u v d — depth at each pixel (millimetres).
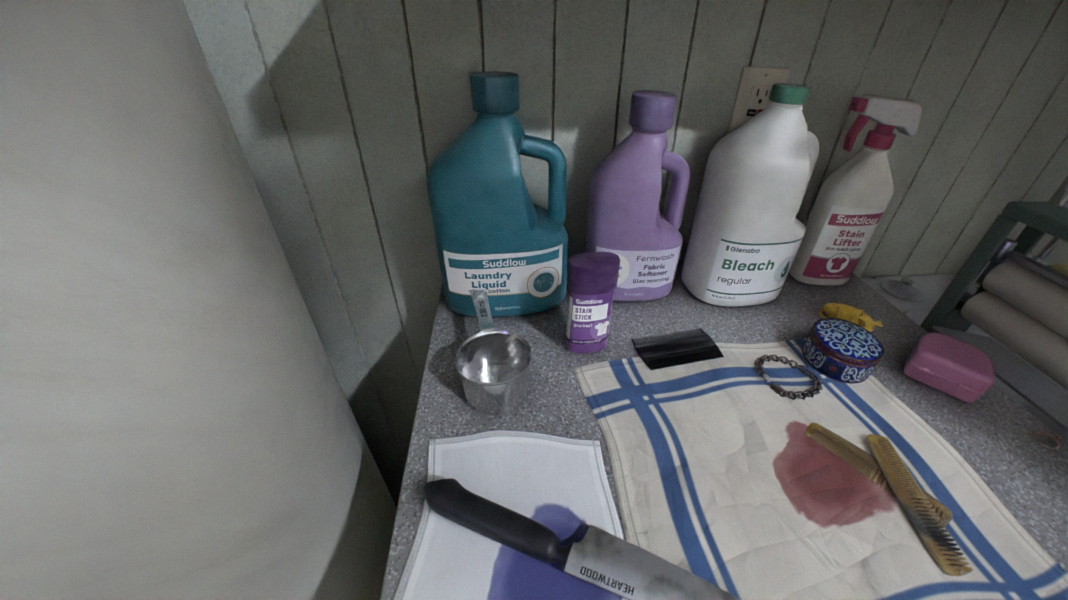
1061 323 427
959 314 551
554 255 508
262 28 435
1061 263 731
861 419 412
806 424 407
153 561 245
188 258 239
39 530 192
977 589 281
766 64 511
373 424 863
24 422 176
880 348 447
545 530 299
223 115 294
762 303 576
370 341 724
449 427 401
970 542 309
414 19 447
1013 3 489
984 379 408
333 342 717
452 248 483
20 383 172
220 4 417
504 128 425
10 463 175
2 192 155
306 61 459
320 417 398
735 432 399
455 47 468
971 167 630
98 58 184
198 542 270
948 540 307
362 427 866
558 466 368
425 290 671
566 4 453
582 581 290
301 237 591
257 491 310
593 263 421
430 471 361
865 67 525
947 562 294
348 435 472
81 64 176
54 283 176
